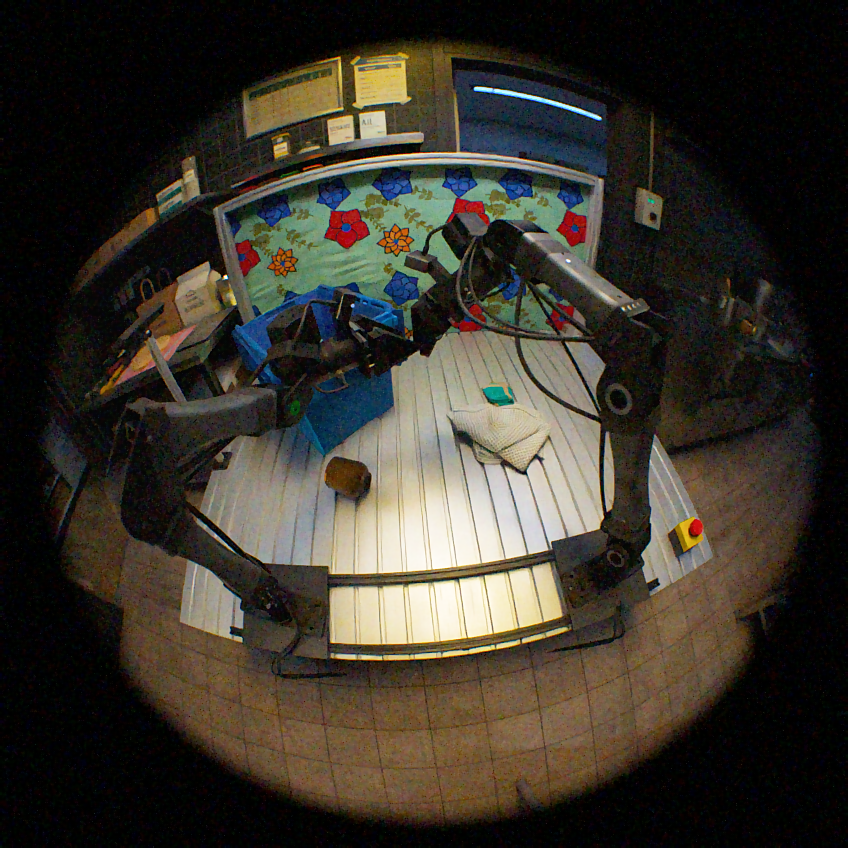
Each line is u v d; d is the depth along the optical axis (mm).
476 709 737
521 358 352
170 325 999
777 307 902
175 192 501
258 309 921
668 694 550
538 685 779
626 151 680
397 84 510
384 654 401
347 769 505
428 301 445
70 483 1158
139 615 793
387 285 944
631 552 354
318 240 781
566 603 456
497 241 341
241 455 738
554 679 785
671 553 476
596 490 619
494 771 501
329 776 462
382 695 791
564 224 785
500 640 408
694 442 1463
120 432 169
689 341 1093
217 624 415
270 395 336
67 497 1096
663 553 484
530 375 352
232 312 1007
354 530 591
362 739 632
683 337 1135
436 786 461
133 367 819
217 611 434
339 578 501
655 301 1291
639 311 241
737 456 1382
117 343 956
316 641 403
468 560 538
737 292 1195
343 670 860
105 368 917
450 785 463
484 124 2391
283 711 675
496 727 665
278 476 687
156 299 865
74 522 1071
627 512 341
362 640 432
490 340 1065
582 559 489
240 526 586
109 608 651
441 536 576
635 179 804
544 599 468
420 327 497
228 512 611
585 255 859
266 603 349
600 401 310
